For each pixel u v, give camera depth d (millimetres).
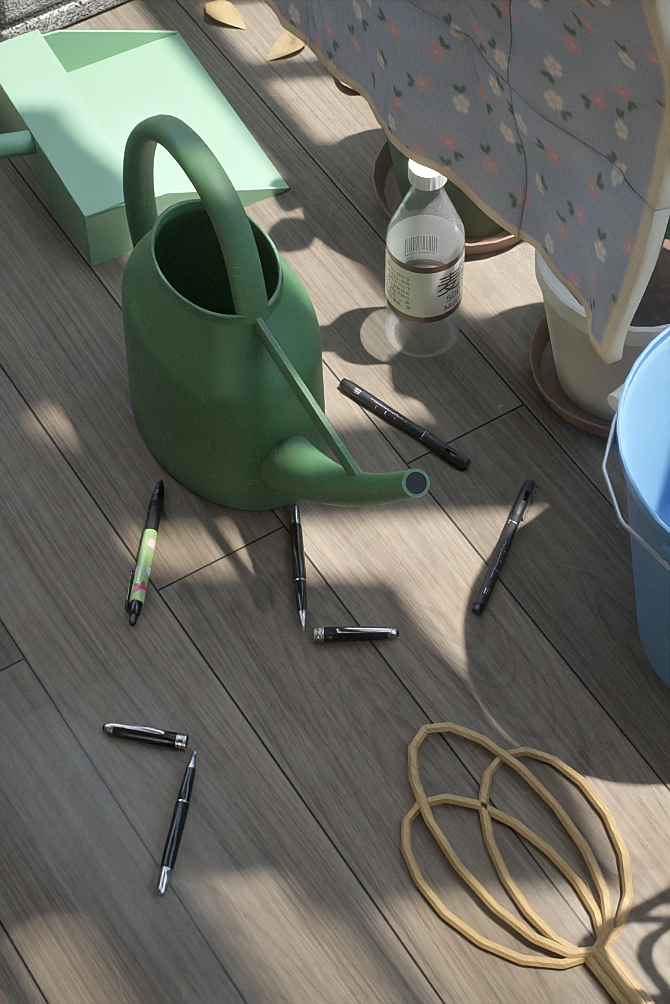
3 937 1658
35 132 2051
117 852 1697
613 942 1647
